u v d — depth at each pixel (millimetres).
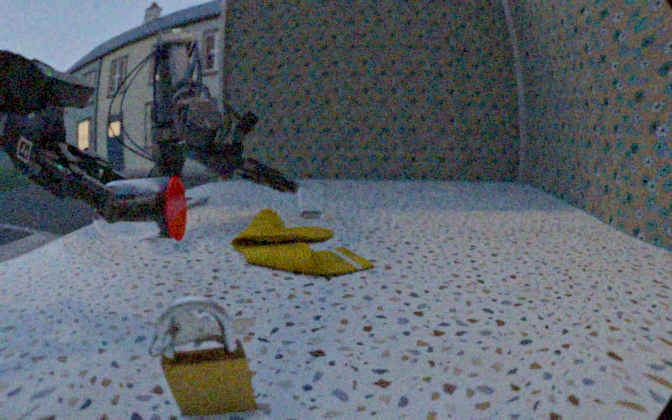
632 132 410
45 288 293
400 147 1164
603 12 445
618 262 327
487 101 1079
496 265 398
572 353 184
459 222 613
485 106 1084
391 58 1106
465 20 1027
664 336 178
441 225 598
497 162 1115
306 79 1168
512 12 940
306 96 1180
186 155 591
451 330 266
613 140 476
